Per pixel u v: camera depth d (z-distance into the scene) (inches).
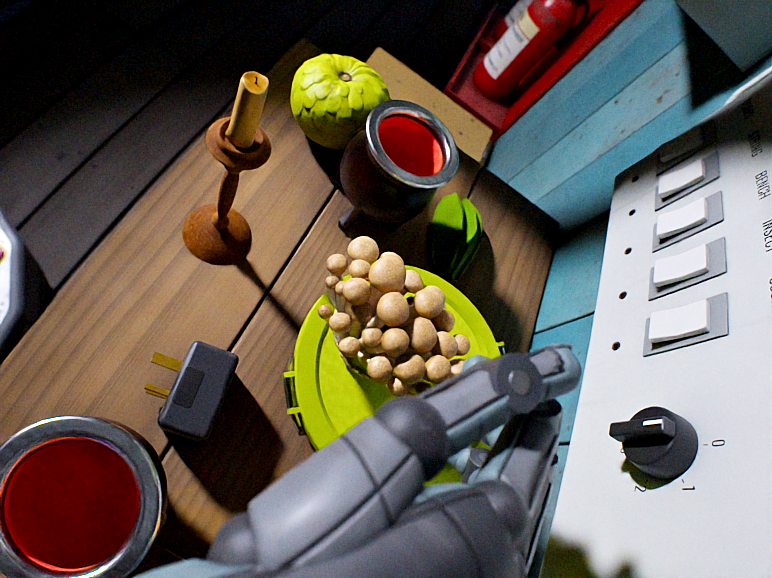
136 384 12.79
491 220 21.34
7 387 11.31
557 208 24.97
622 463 10.13
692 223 12.07
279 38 65.79
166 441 12.60
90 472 10.70
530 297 20.60
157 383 13.05
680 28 23.04
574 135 28.66
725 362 9.15
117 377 12.64
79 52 51.55
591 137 26.18
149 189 49.47
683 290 11.42
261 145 10.88
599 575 8.87
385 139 17.11
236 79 59.85
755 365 8.46
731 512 7.25
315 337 11.34
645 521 8.72
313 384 10.89
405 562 4.00
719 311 9.93
